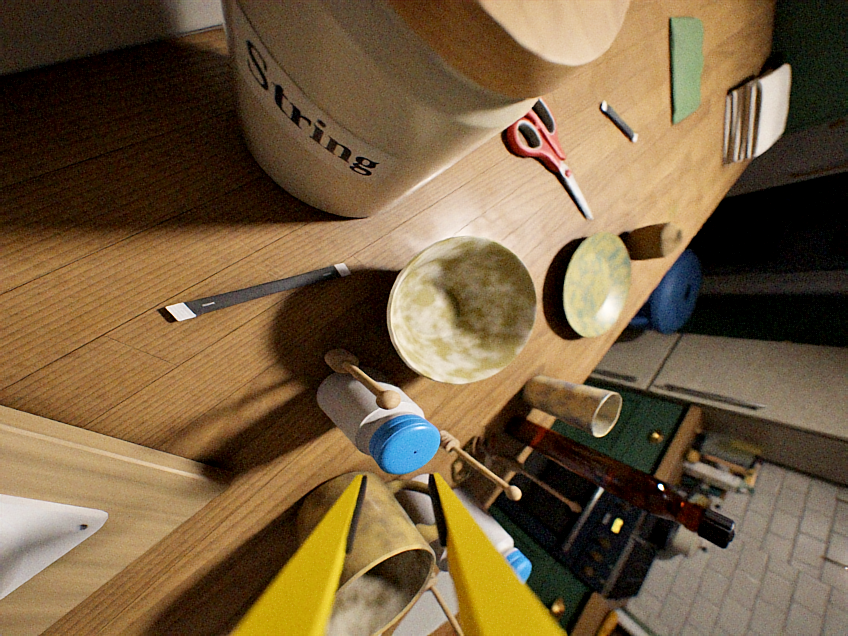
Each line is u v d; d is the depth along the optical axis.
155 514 0.151
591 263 0.390
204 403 0.167
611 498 1.207
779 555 1.151
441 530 0.072
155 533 0.153
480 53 0.063
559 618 0.993
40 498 0.125
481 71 0.068
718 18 0.475
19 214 0.116
